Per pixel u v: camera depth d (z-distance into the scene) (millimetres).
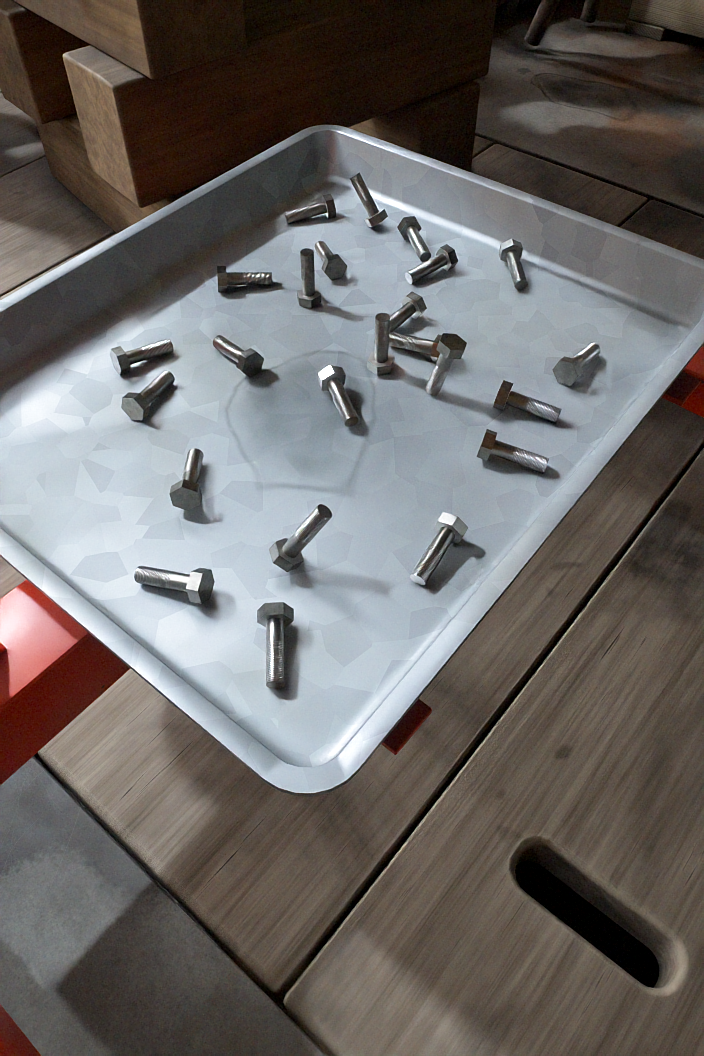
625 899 504
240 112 804
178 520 461
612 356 550
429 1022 461
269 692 391
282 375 541
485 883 510
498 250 633
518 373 539
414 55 903
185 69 737
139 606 424
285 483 478
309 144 680
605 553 676
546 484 476
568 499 413
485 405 520
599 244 584
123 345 563
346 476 481
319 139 685
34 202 1057
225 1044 454
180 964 481
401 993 471
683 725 577
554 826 533
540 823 534
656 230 995
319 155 692
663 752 564
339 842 528
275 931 494
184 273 619
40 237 1001
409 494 472
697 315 560
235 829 534
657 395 463
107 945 488
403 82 918
